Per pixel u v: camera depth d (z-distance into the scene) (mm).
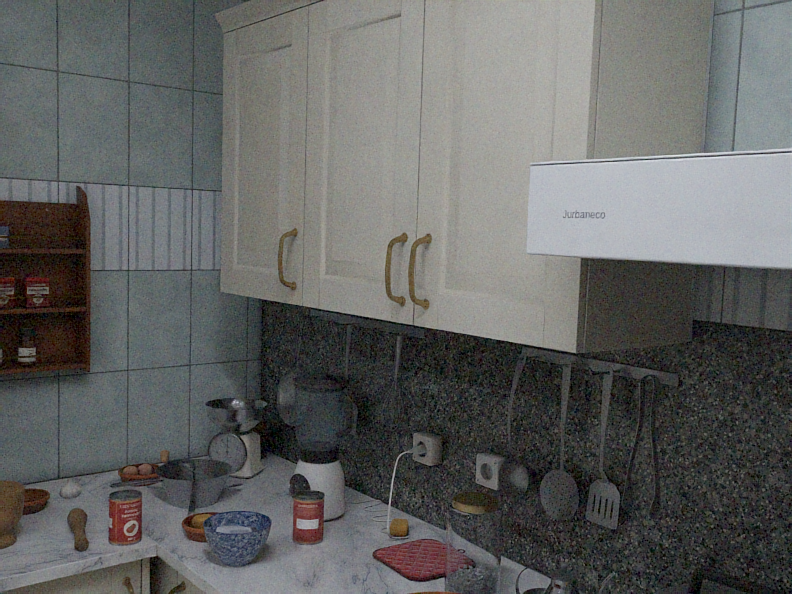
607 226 1136
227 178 2270
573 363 1766
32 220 2325
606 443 1728
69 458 2452
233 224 2252
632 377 1562
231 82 2236
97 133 2420
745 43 1474
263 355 2811
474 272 1541
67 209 2380
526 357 1817
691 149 1510
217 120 2647
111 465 2532
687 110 1492
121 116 2458
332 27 1867
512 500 1939
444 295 1604
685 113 1489
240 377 2778
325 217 1922
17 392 2347
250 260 2197
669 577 1623
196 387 2682
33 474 2393
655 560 1646
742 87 1480
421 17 1633
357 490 2416
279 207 2069
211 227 2666
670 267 1503
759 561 1482
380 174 1750
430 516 2166
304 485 2135
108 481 2430
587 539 1774
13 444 2353
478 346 2011
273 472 2566
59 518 2122
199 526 2027
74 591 1905
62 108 2354
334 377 2204
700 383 1559
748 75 1471
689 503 1584
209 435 2727
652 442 1588
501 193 1482
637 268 1442
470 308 1550
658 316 1493
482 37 1507
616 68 1359
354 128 1816
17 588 1827
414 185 1664
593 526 1760
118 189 2471
